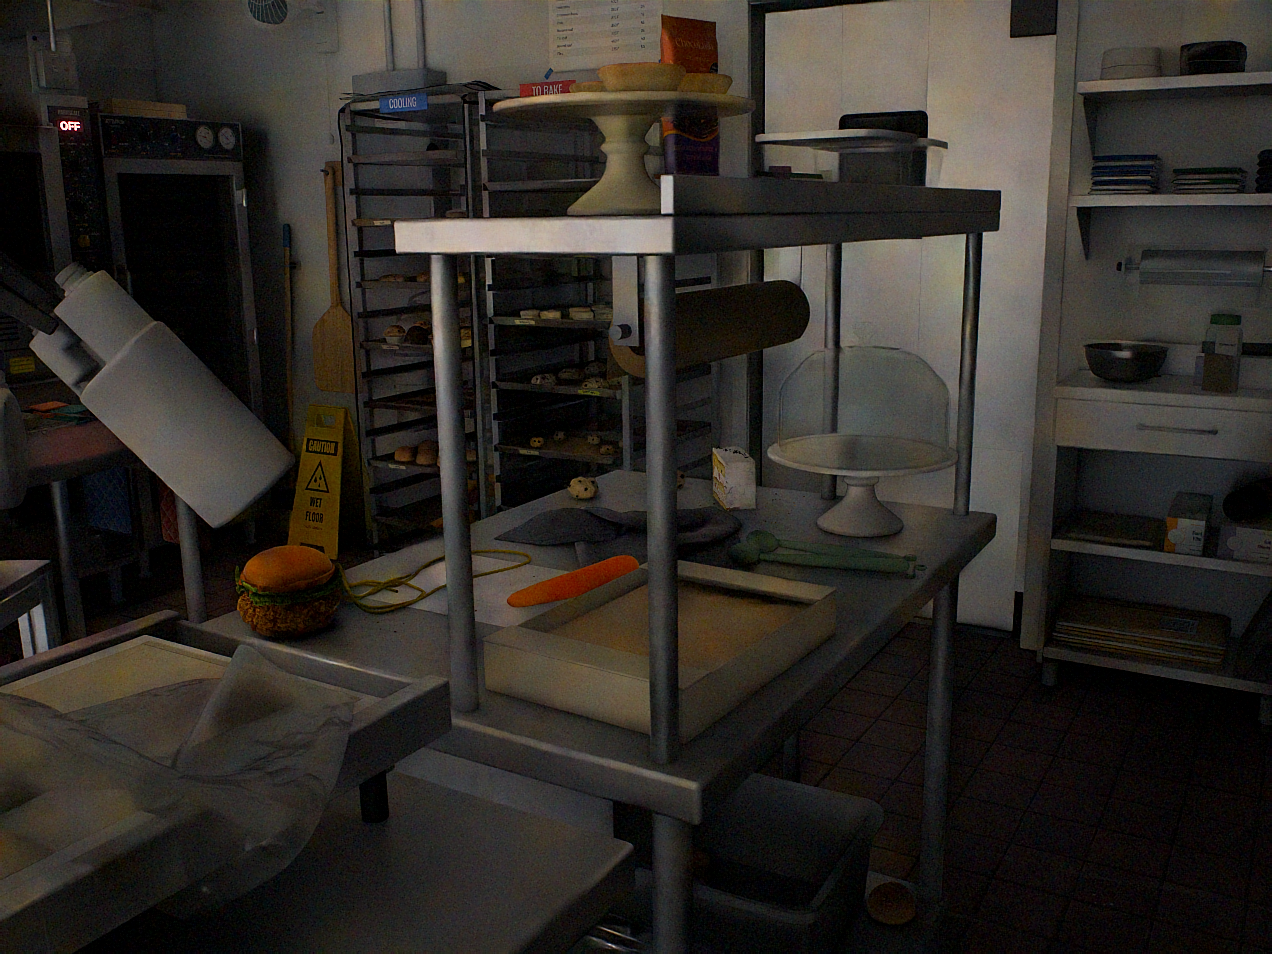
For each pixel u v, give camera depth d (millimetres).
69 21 4012
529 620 1193
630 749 1015
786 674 1175
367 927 763
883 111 3601
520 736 1045
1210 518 3218
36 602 1616
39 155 3639
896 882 1870
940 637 1793
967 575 3765
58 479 2272
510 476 3782
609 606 1284
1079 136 3266
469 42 4260
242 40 4842
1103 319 3333
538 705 1109
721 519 1693
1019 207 3451
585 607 1275
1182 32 3080
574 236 903
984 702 3248
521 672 1115
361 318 3885
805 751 2970
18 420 1495
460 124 3527
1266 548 2923
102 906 665
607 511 1653
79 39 4816
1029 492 3609
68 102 3753
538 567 1543
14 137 3564
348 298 4826
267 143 4886
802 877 1962
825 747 2991
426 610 1380
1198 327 3209
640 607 1279
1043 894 2327
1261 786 2743
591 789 1009
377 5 4442
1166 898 2301
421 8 4316
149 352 987
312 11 4615
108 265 4162
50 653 989
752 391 3986
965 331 1715
